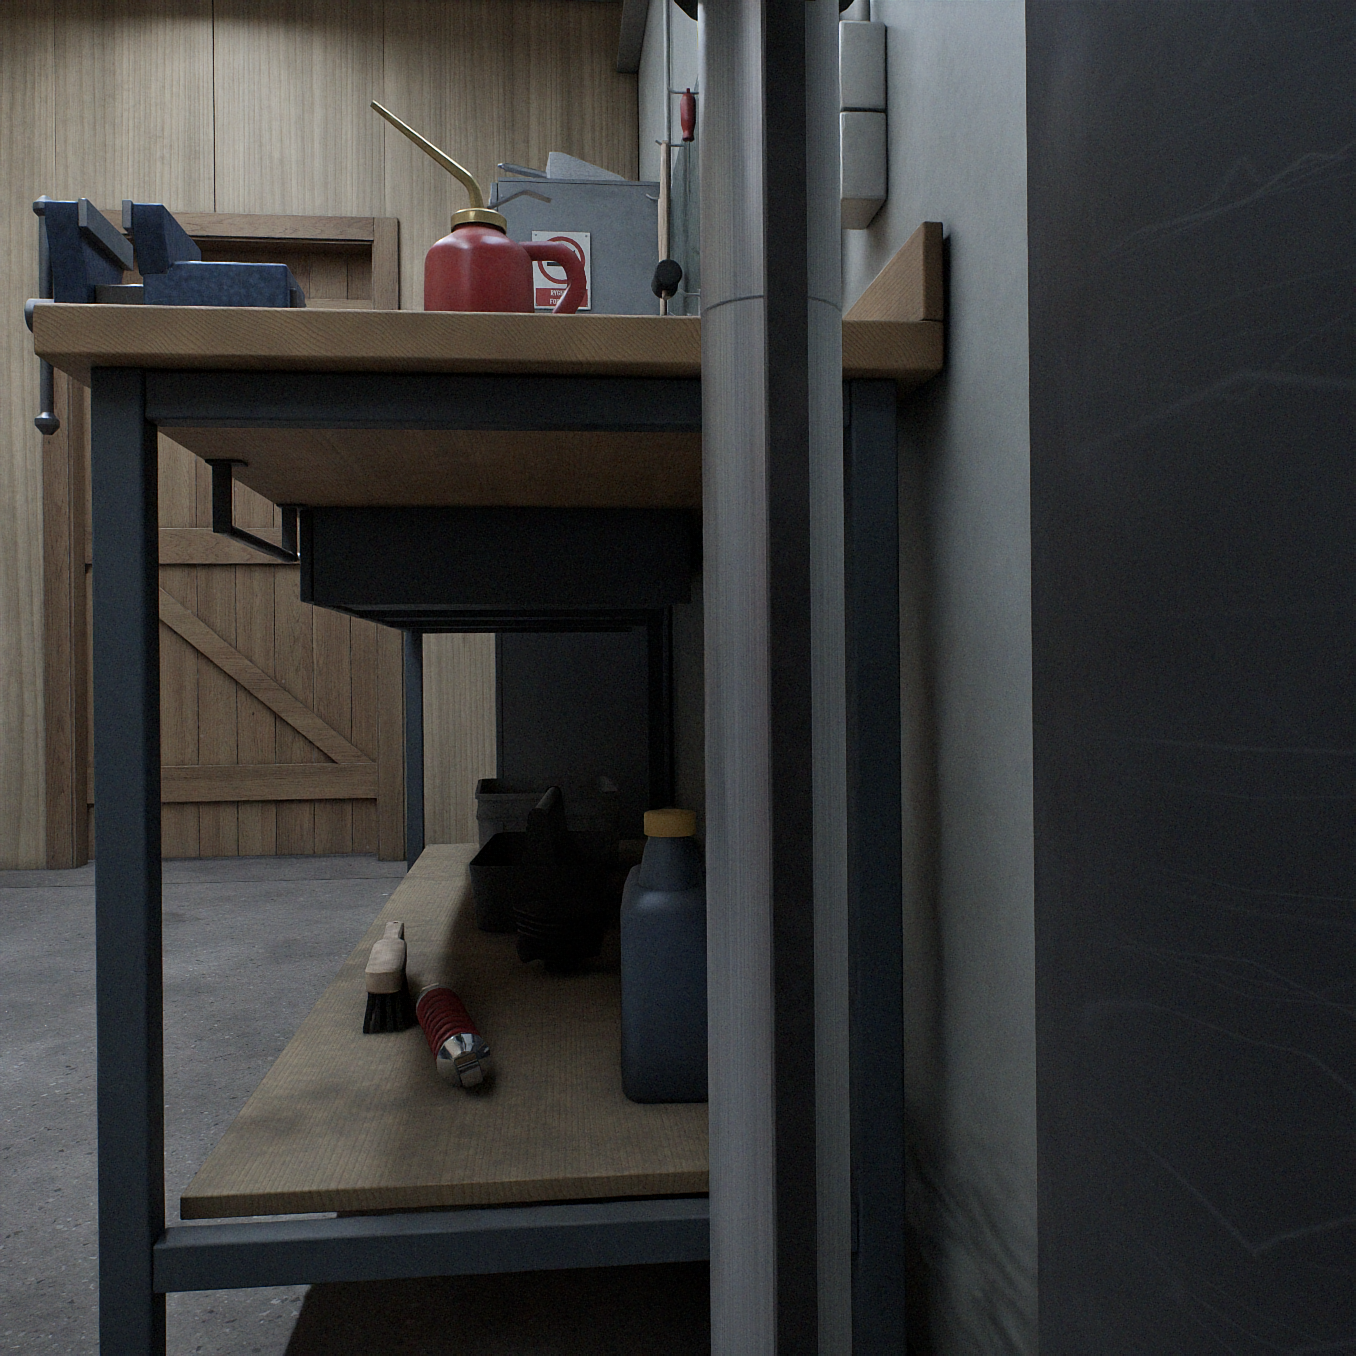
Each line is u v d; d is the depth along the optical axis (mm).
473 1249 980
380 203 4104
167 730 4150
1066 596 97
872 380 1014
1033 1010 835
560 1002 1567
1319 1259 74
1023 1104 854
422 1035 1430
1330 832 73
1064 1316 100
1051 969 104
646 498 1703
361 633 4217
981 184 919
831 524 606
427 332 946
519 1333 1155
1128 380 88
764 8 584
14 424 3983
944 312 1007
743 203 597
